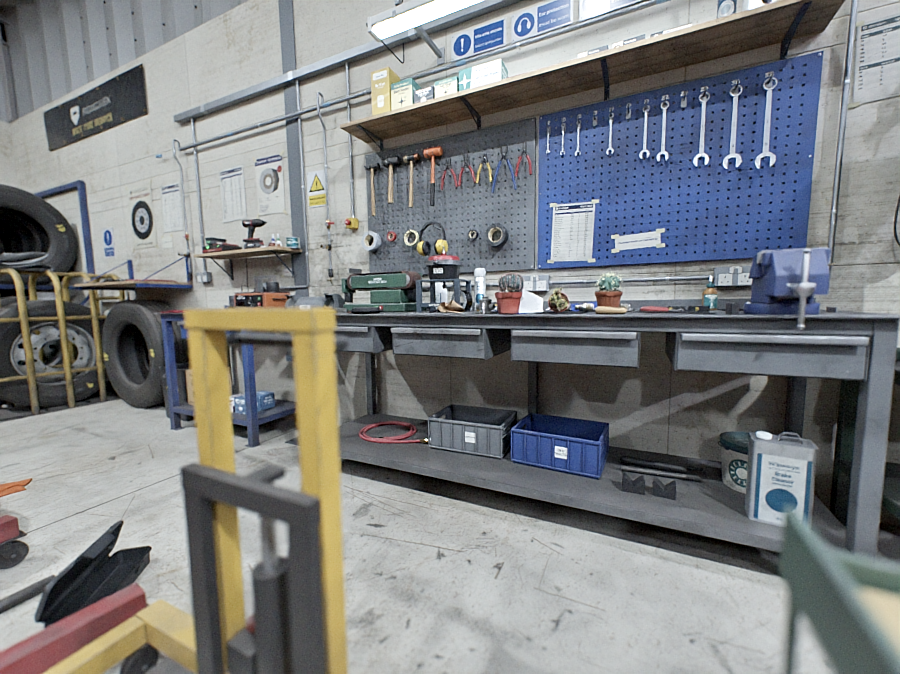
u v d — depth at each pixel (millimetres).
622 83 1887
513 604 1219
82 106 4040
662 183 1834
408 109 2117
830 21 1503
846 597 338
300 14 2703
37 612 1094
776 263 1147
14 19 4693
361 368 2777
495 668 1010
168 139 3488
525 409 2267
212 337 794
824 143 1595
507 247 2193
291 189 2884
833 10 1446
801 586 425
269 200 3002
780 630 1118
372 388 2652
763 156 1637
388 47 2209
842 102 1546
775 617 1162
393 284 2239
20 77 4757
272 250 2763
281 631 782
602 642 1082
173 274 3657
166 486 2049
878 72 1507
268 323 686
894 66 1488
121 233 3976
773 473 1310
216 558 832
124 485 2070
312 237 2856
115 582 1345
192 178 3393
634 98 1850
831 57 1563
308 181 2812
